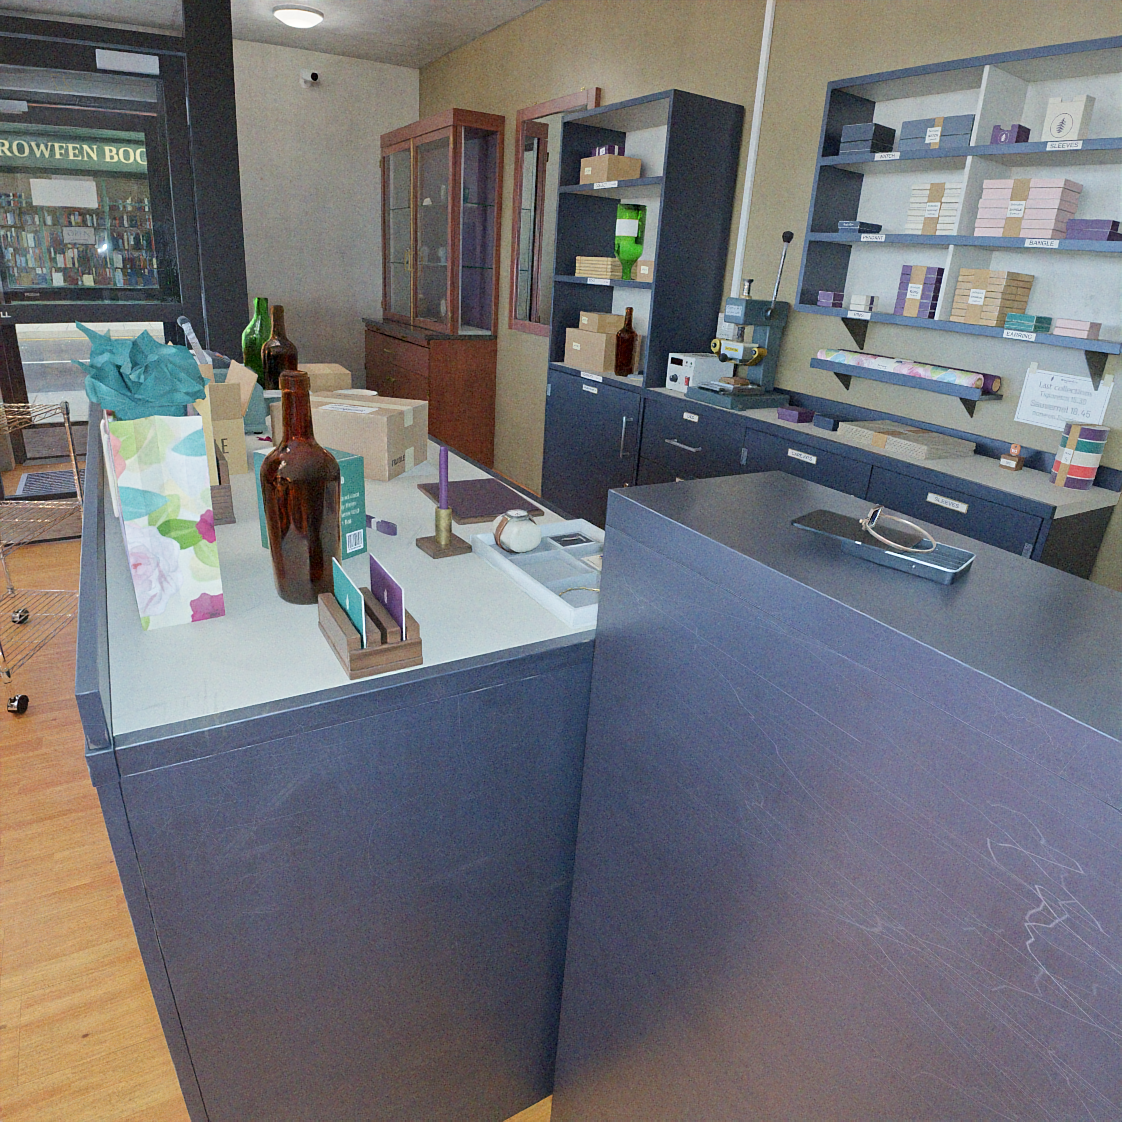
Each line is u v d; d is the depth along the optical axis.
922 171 1.926
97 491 1.013
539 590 0.880
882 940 0.506
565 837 0.913
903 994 0.495
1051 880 0.395
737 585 0.584
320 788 0.698
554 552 1.001
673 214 2.418
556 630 0.825
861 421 2.058
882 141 1.888
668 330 2.579
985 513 1.620
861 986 0.528
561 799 0.883
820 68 2.149
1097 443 1.586
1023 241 1.563
